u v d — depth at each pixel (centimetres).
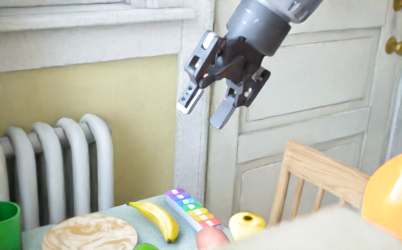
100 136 127.8
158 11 140.3
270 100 181.5
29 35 126.6
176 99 158.3
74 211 130.3
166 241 113.7
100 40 137.0
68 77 137.3
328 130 202.5
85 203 129.1
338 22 186.9
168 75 154.0
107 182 130.8
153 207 119.3
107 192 131.8
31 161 118.6
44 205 131.3
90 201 144.0
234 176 182.5
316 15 179.9
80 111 142.2
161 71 152.3
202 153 167.5
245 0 68.8
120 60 144.0
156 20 140.6
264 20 67.3
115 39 139.2
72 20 127.9
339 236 16.7
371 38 200.4
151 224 119.6
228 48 67.9
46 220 132.5
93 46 136.5
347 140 212.9
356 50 197.8
